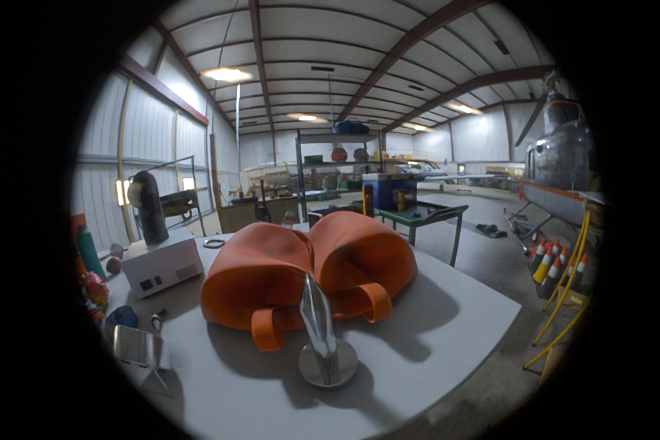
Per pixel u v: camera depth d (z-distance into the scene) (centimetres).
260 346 12.5
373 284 20.5
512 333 57.0
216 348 14.0
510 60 275.5
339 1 247.4
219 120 853.7
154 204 25.2
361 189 229.5
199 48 291.1
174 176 429.7
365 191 49.3
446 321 17.3
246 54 440.8
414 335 16.6
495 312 15.1
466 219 332.0
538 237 165.0
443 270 29.6
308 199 799.7
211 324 18.1
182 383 6.8
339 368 12.1
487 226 257.8
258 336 12.9
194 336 14.7
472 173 1202.9
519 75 306.7
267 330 13.5
